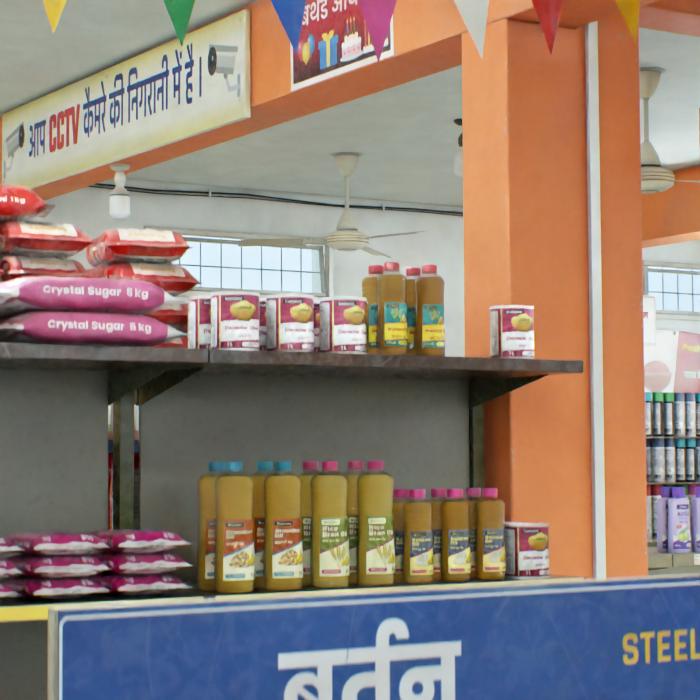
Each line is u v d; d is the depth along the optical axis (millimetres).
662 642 2271
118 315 3680
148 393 4071
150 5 5794
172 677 1911
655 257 11239
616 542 4700
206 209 9591
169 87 6209
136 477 4330
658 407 6622
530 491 4562
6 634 3908
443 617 2098
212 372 4136
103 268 4350
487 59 4669
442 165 8989
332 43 5333
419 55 5037
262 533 3907
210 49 5954
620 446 4726
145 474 4104
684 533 5794
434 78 6932
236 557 3775
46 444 3982
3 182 7520
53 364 3752
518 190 4597
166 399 4143
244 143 8329
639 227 4804
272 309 3897
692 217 9059
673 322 11287
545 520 4582
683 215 9115
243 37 5760
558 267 4651
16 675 3915
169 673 1909
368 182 9526
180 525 4143
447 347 10365
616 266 4755
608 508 4693
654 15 4966
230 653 1949
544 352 4611
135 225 9365
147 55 6367
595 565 4644
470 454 4585
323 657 2010
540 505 4576
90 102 6782
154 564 3692
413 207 10296
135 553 3707
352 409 4407
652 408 6604
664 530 5825
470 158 4721
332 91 5522
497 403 4590
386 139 8248
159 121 6268
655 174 6702
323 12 5380
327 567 3894
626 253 4775
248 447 4249
